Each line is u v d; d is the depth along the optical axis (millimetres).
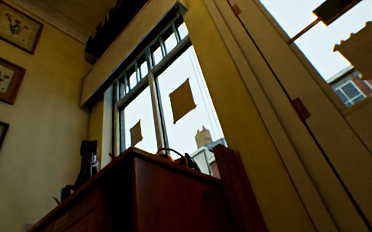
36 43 2613
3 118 1931
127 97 2423
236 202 941
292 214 881
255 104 1159
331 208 809
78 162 2186
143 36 2102
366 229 728
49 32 2891
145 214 740
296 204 884
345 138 858
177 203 864
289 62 1138
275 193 952
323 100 962
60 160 2074
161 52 2282
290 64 1130
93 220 875
